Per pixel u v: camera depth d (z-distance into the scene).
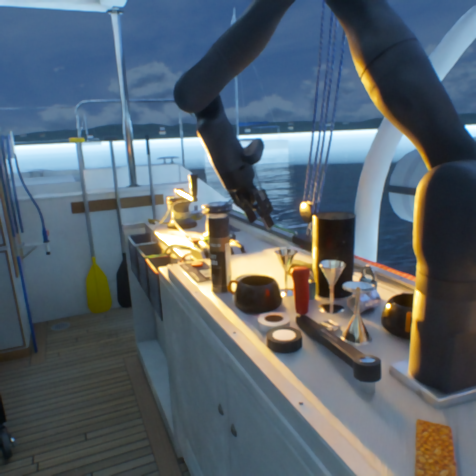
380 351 0.770
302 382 0.685
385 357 0.749
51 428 1.889
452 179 0.544
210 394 1.057
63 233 2.936
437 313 0.598
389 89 0.597
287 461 0.671
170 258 1.763
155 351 2.347
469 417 0.586
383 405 0.619
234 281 0.998
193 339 1.141
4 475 1.632
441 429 0.544
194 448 1.336
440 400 0.600
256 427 0.781
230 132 0.839
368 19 0.630
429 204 0.574
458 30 1.484
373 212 1.507
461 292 0.578
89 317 3.062
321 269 1.001
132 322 2.946
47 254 2.776
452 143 0.601
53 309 3.033
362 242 1.541
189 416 1.337
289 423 0.653
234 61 0.737
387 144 1.466
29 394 2.153
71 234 2.958
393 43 0.588
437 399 0.602
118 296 3.155
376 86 0.611
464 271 0.568
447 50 1.474
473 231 0.545
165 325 1.503
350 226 0.965
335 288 0.998
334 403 0.629
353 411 0.609
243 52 0.726
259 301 0.938
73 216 2.935
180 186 3.177
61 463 1.680
